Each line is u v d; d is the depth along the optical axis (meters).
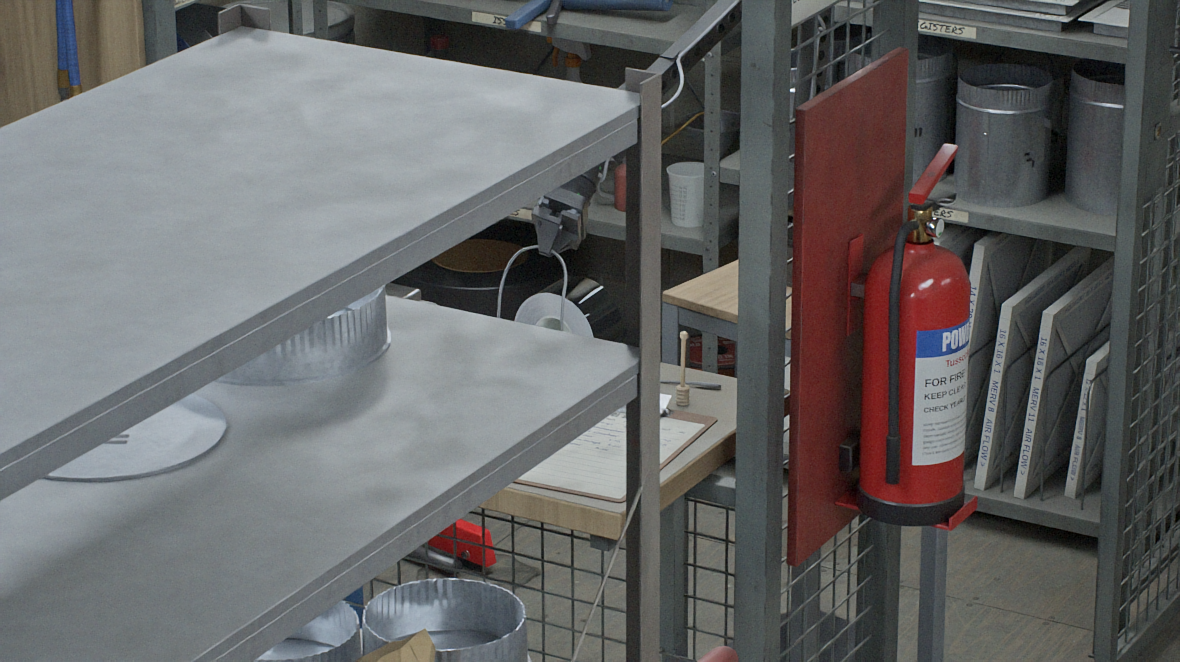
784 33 4.425
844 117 4.594
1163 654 6.129
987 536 6.596
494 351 3.051
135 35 4.918
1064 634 6.204
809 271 4.588
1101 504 6.007
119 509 2.739
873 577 5.088
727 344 7.170
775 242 4.520
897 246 4.583
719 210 6.869
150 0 4.906
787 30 4.431
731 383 4.913
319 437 2.872
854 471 4.850
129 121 2.901
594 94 2.966
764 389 4.591
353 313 2.994
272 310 2.496
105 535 2.693
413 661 2.960
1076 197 6.385
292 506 2.742
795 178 4.527
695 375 4.943
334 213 2.681
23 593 2.597
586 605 6.323
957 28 6.268
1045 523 6.523
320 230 2.644
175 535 2.692
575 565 6.484
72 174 2.772
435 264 7.219
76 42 4.873
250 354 2.482
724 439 4.731
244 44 3.111
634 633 3.171
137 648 2.509
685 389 4.828
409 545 2.734
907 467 4.697
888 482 4.689
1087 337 6.636
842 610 6.298
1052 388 6.532
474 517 6.690
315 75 3.022
